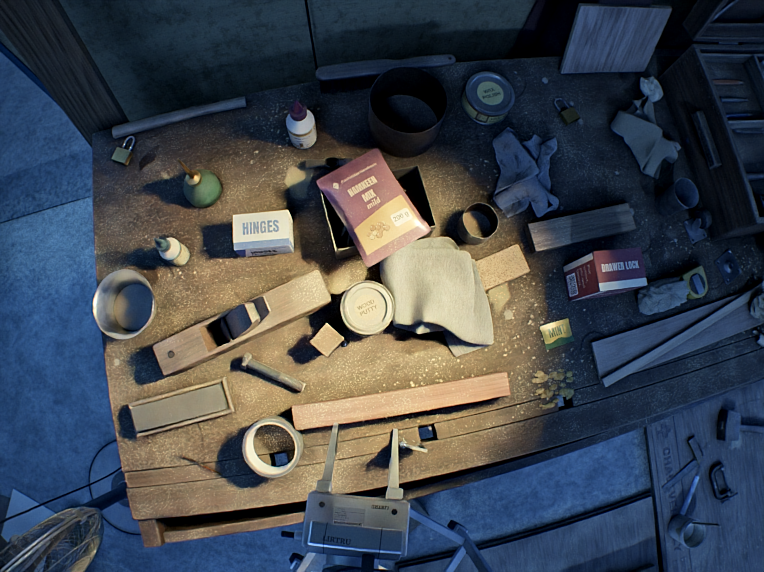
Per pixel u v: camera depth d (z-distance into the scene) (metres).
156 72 1.218
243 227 0.944
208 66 1.257
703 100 0.950
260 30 1.157
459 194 1.033
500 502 1.743
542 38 1.341
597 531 1.694
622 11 0.921
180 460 0.940
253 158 1.035
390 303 0.925
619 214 1.006
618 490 1.753
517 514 1.736
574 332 0.996
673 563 1.673
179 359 0.909
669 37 1.397
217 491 0.933
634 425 1.138
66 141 1.918
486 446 0.958
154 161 1.031
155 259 0.999
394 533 0.443
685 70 0.982
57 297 1.817
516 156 0.979
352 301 0.923
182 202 1.018
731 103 0.962
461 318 0.936
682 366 0.990
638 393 0.979
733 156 0.898
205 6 1.015
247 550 1.696
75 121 1.010
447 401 0.926
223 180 1.027
